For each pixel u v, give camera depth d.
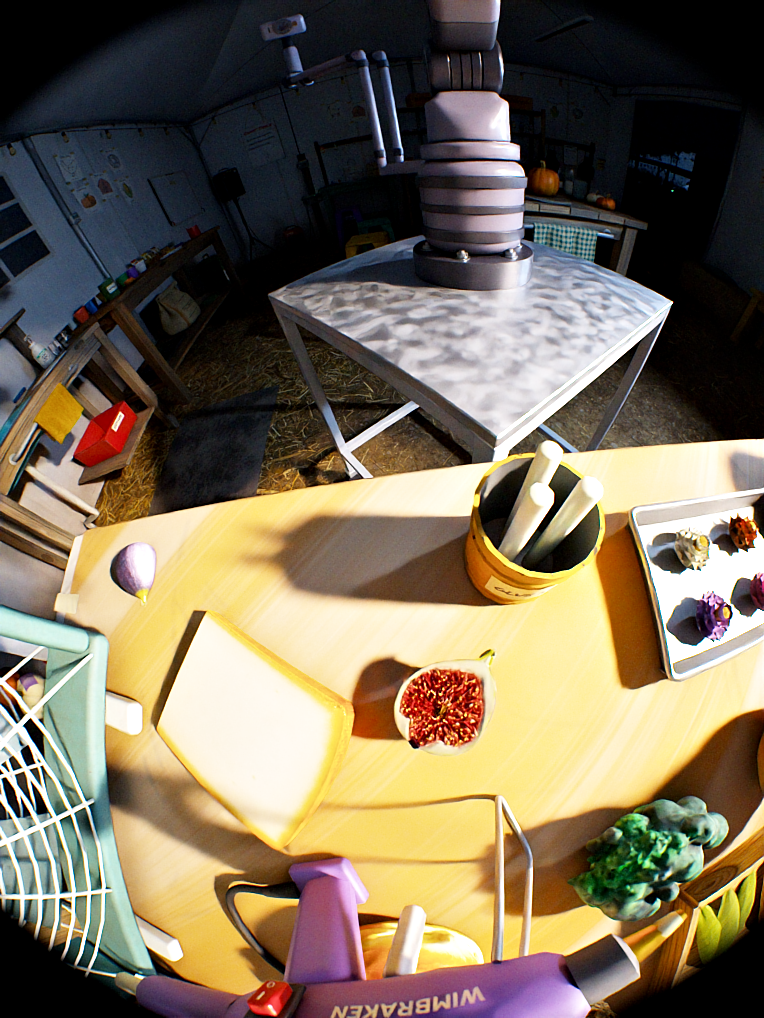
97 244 1.071
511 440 0.266
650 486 0.200
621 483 0.206
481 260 0.339
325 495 0.243
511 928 0.071
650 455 0.212
